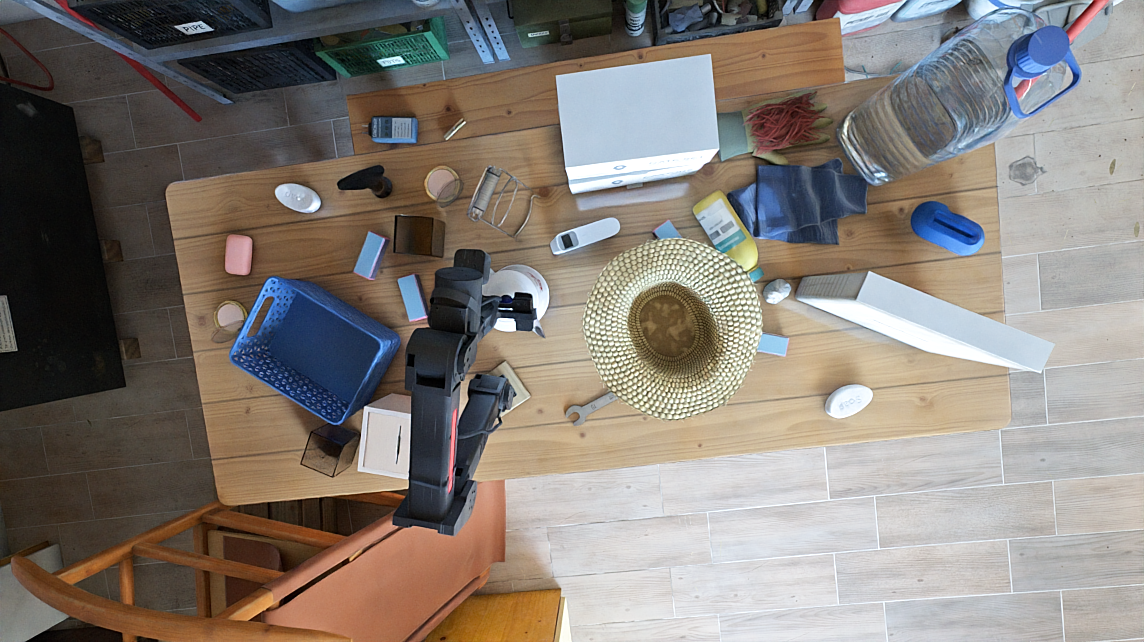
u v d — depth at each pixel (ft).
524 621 5.778
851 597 6.130
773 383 3.519
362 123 4.699
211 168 6.238
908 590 6.080
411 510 2.223
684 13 5.572
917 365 3.448
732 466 6.103
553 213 3.528
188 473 6.560
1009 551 5.972
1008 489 5.917
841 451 6.007
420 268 3.616
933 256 3.389
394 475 3.295
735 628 6.251
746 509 6.132
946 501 5.973
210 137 6.210
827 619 6.169
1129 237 5.635
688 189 3.458
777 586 6.178
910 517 6.013
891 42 5.637
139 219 6.346
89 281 5.997
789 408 3.524
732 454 3.575
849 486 6.032
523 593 6.339
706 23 5.601
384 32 5.420
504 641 5.476
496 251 3.573
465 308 2.128
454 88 4.622
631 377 3.265
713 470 6.121
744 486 6.112
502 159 3.522
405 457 3.281
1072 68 2.199
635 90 2.751
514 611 5.990
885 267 3.414
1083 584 5.946
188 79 5.478
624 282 3.238
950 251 3.379
